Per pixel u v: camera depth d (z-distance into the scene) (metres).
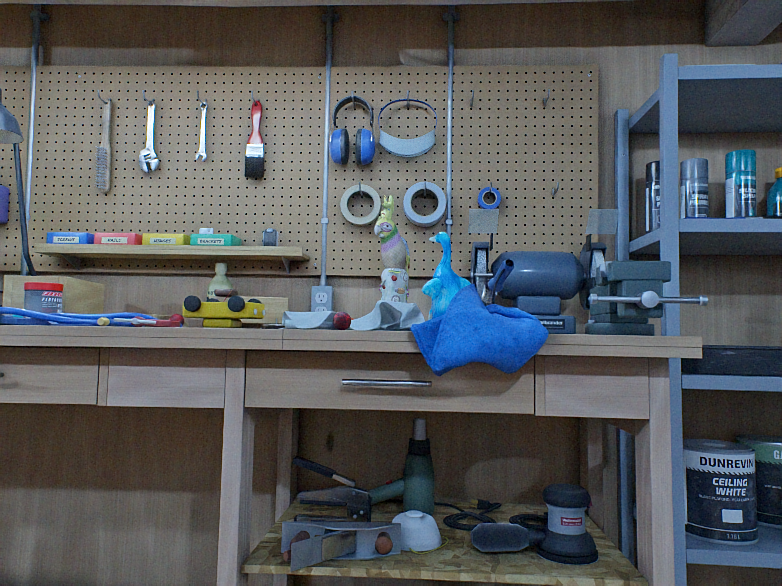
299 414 1.792
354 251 1.790
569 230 1.762
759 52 1.797
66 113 1.866
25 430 1.831
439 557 1.300
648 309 1.084
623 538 1.685
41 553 1.803
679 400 1.374
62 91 1.871
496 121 1.796
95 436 1.819
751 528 1.400
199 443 1.801
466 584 1.734
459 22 1.850
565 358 1.213
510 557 1.310
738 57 1.799
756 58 1.796
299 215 1.807
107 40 1.904
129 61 1.896
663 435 1.193
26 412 1.835
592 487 1.643
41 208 1.849
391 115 1.813
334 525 1.301
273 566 1.239
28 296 1.415
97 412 1.824
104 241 1.727
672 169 1.411
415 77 1.818
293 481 1.723
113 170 1.846
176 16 1.898
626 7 1.826
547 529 1.336
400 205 1.793
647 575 1.207
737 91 1.491
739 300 1.750
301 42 1.872
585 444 1.672
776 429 1.720
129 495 1.801
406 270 1.635
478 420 1.764
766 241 1.514
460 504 1.714
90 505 1.805
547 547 1.306
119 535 1.795
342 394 1.231
